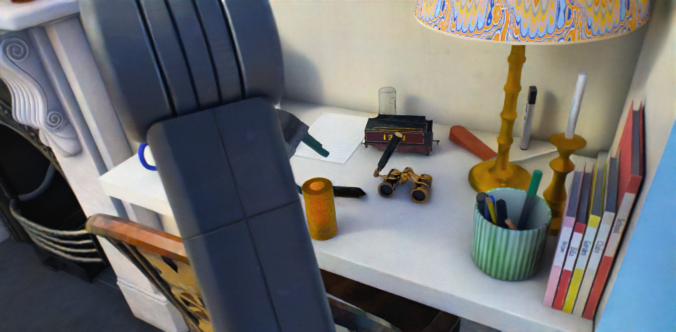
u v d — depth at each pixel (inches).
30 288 71.13
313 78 46.73
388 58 41.44
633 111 23.84
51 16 35.72
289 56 46.68
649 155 19.08
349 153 39.25
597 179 23.33
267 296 11.28
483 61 37.47
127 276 58.86
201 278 10.77
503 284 26.16
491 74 37.74
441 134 40.85
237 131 10.34
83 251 67.18
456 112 41.11
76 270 70.64
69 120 44.16
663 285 19.39
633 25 22.41
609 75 33.61
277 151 10.83
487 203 23.22
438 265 27.76
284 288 11.43
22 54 39.22
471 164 36.53
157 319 61.18
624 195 19.36
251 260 10.96
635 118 23.23
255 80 10.16
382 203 33.23
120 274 59.66
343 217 32.25
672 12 21.79
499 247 24.97
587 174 24.70
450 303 26.35
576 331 23.27
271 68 10.17
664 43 22.01
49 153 54.92
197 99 9.89
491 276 26.46
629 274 19.87
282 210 11.08
